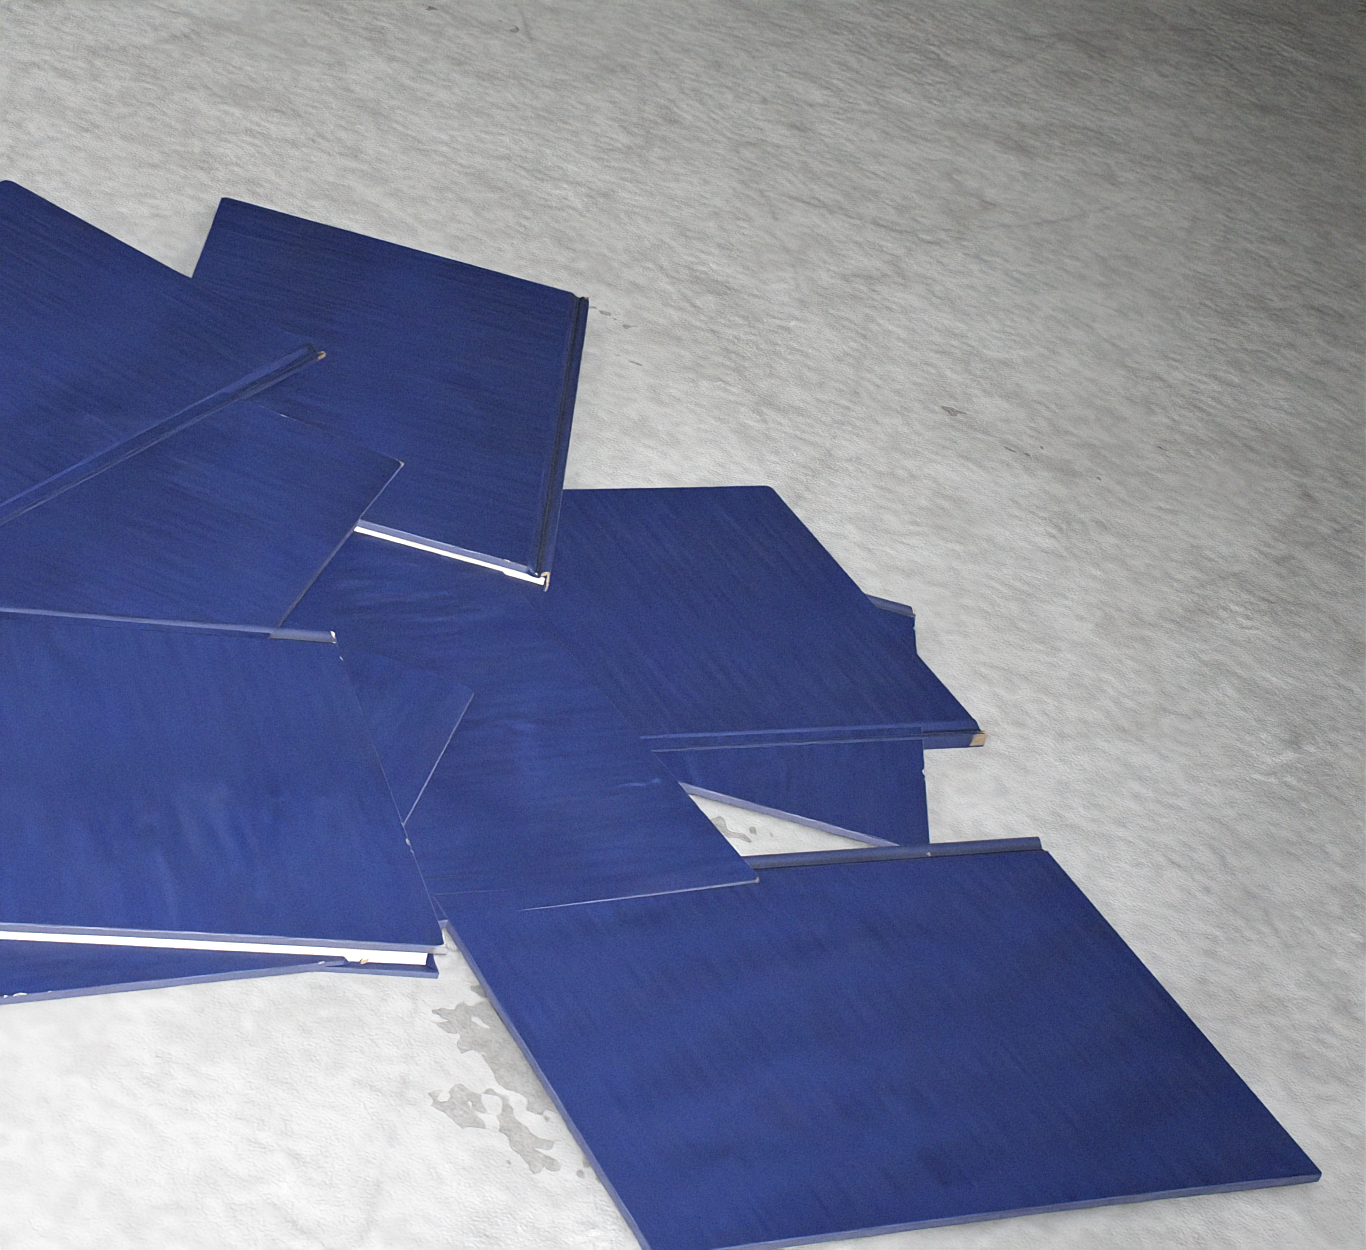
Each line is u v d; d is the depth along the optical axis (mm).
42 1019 734
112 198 1096
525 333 1064
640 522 985
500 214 1157
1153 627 1010
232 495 931
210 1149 710
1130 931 864
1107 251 1257
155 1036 738
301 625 891
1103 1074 800
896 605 979
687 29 1356
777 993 798
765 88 1320
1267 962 867
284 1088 733
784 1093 765
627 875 825
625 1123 743
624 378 1071
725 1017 785
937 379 1125
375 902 782
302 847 794
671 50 1331
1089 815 909
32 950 749
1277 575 1059
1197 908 881
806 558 989
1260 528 1085
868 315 1157
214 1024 746
